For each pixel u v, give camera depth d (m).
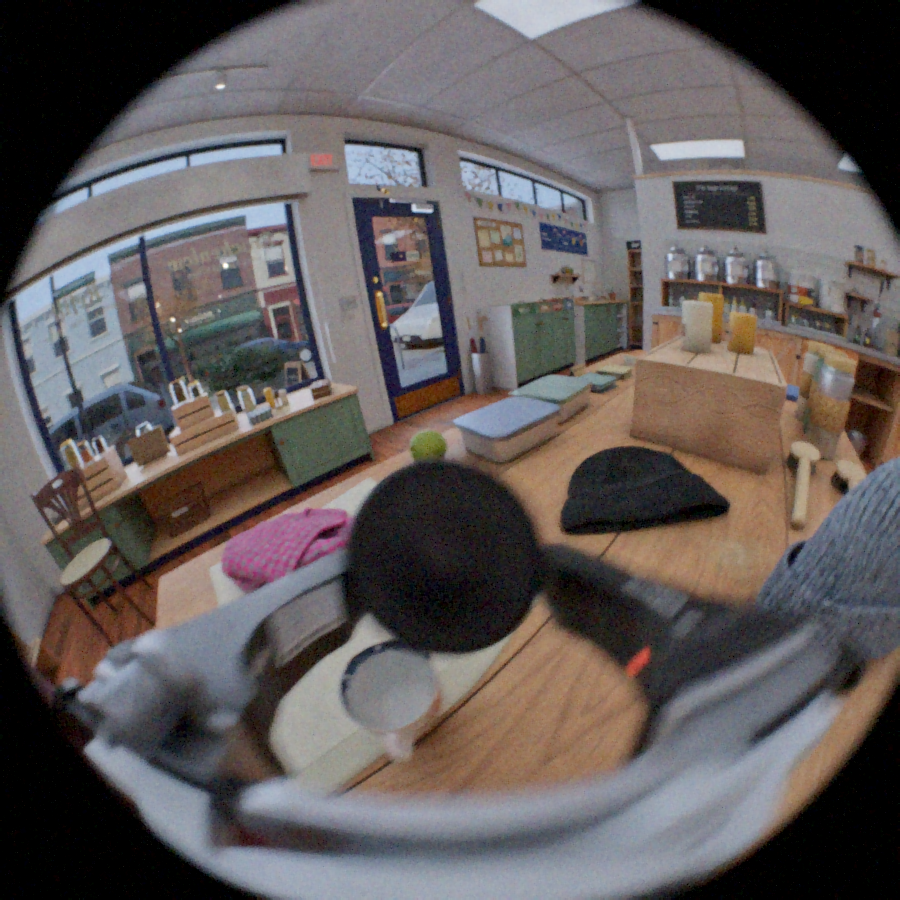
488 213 3.051
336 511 0.432
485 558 0.090
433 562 0.089
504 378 3.522
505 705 0.199
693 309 0.477
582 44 0.876
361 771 0.155
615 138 2.295
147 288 1.375
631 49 0.807
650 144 2.259
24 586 0.689
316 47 0.740
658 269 2.481
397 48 0.938
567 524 0.355
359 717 0.165
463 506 0.094
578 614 0.088
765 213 1.436
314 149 1.670
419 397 3.187
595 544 0.337
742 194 1.499
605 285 5.264
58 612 0.906
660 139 2.088
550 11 0.590
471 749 0.170
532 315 3.320
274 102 1.155
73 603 1.020
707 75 0.788
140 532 1.394
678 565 0.284
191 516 1.774
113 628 0.948
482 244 3.132
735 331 0.494
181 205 1.169
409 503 0.094
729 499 0.352
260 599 0.071
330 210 1.998
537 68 1.234
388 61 1.063
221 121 1.068
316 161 1.705
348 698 0.170
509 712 0.193
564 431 0.615
